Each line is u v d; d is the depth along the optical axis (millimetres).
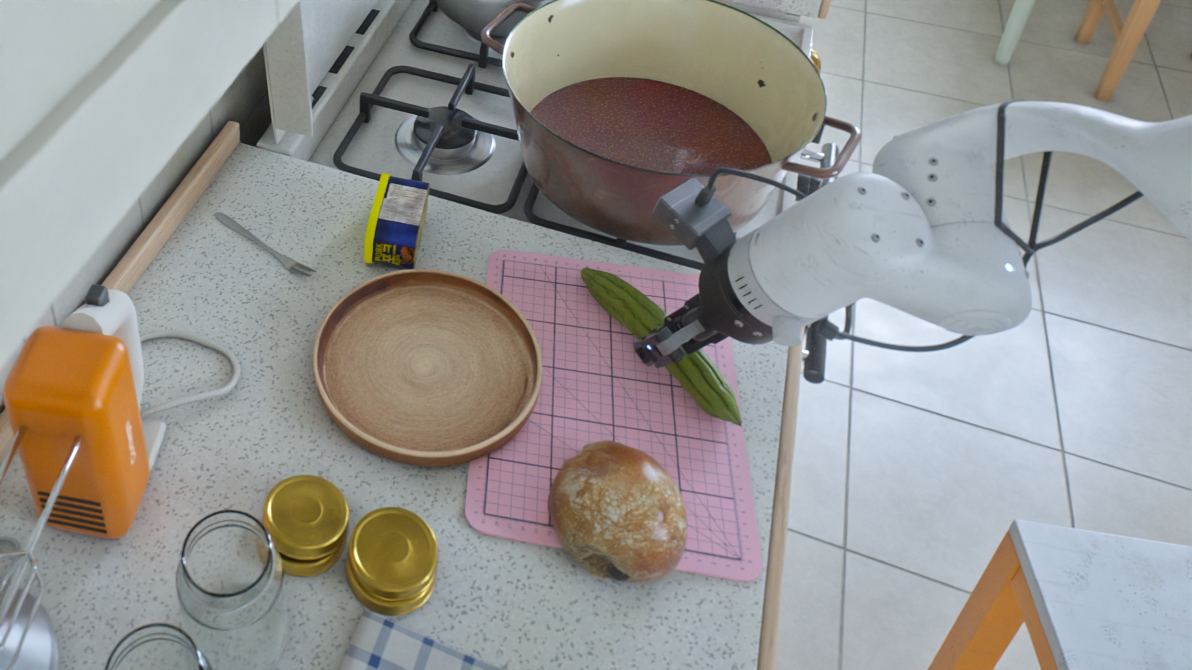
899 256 705
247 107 1292
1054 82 2687
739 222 1082
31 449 790
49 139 311
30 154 306
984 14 2939
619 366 962
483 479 876
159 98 367
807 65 1133
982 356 2023
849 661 1590
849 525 1762
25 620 777
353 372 962
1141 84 2668
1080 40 2811
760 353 972
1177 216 643
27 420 770
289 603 802
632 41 1281
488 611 792
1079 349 2029
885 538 1741
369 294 1033
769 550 824
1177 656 877
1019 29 2689
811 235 737
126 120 349
